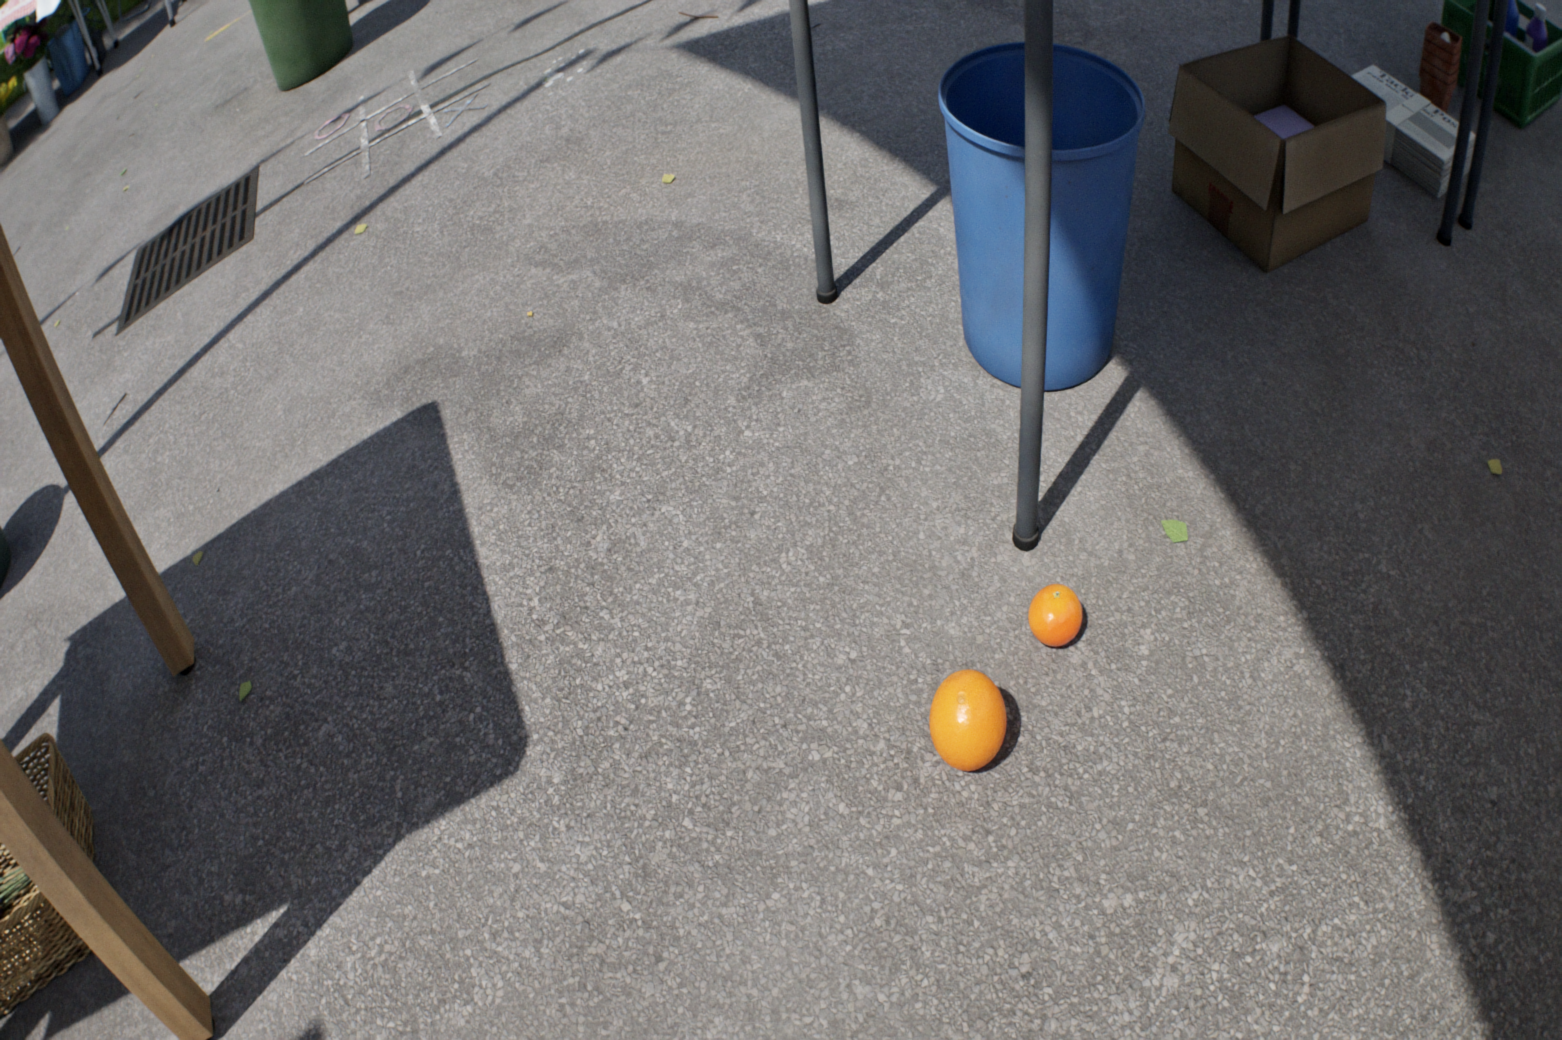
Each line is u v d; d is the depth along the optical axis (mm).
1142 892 864
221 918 956
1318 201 1381
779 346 1435
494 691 1119
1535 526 1024
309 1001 890
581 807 1010
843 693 1057
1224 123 1377
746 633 1124
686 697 1081
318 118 2440
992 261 1210
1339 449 1165
